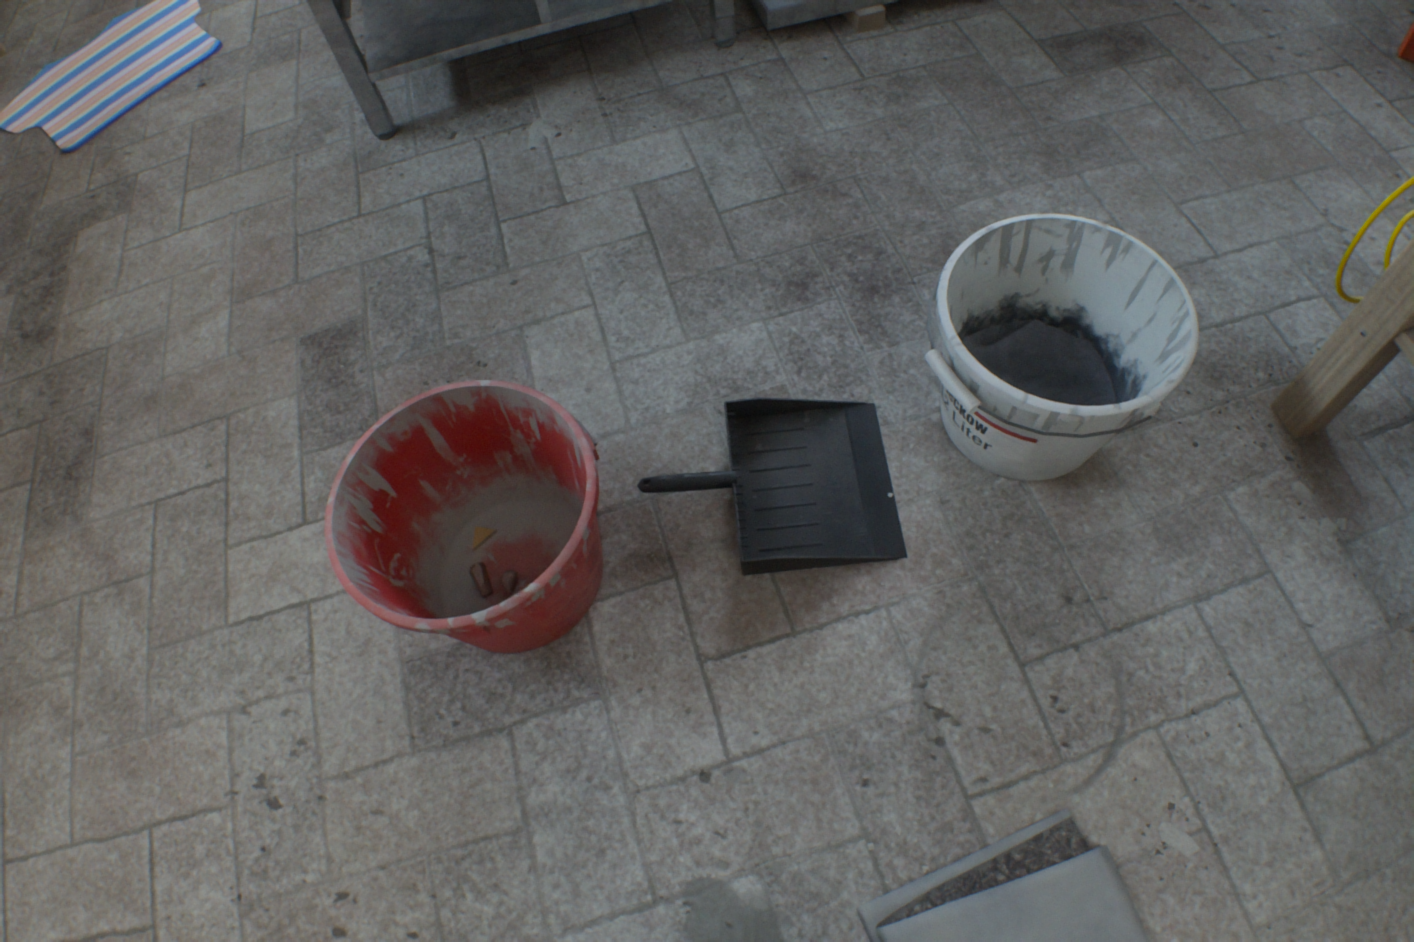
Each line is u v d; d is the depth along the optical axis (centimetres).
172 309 137.0
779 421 115.3
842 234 132.1
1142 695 93.5
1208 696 92.7
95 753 99.2
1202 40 151.6
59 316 139.4
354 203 145.6
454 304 131.4
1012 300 110.5
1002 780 90.5
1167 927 81.3
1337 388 97.5
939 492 108.4
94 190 156.8
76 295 141.6
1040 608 99.7
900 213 133.4
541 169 145.5
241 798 95.5
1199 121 140.0
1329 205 128.4
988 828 88.1
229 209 148.5
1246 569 99.7
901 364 118.9
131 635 107.2
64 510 118.3
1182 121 140.2
